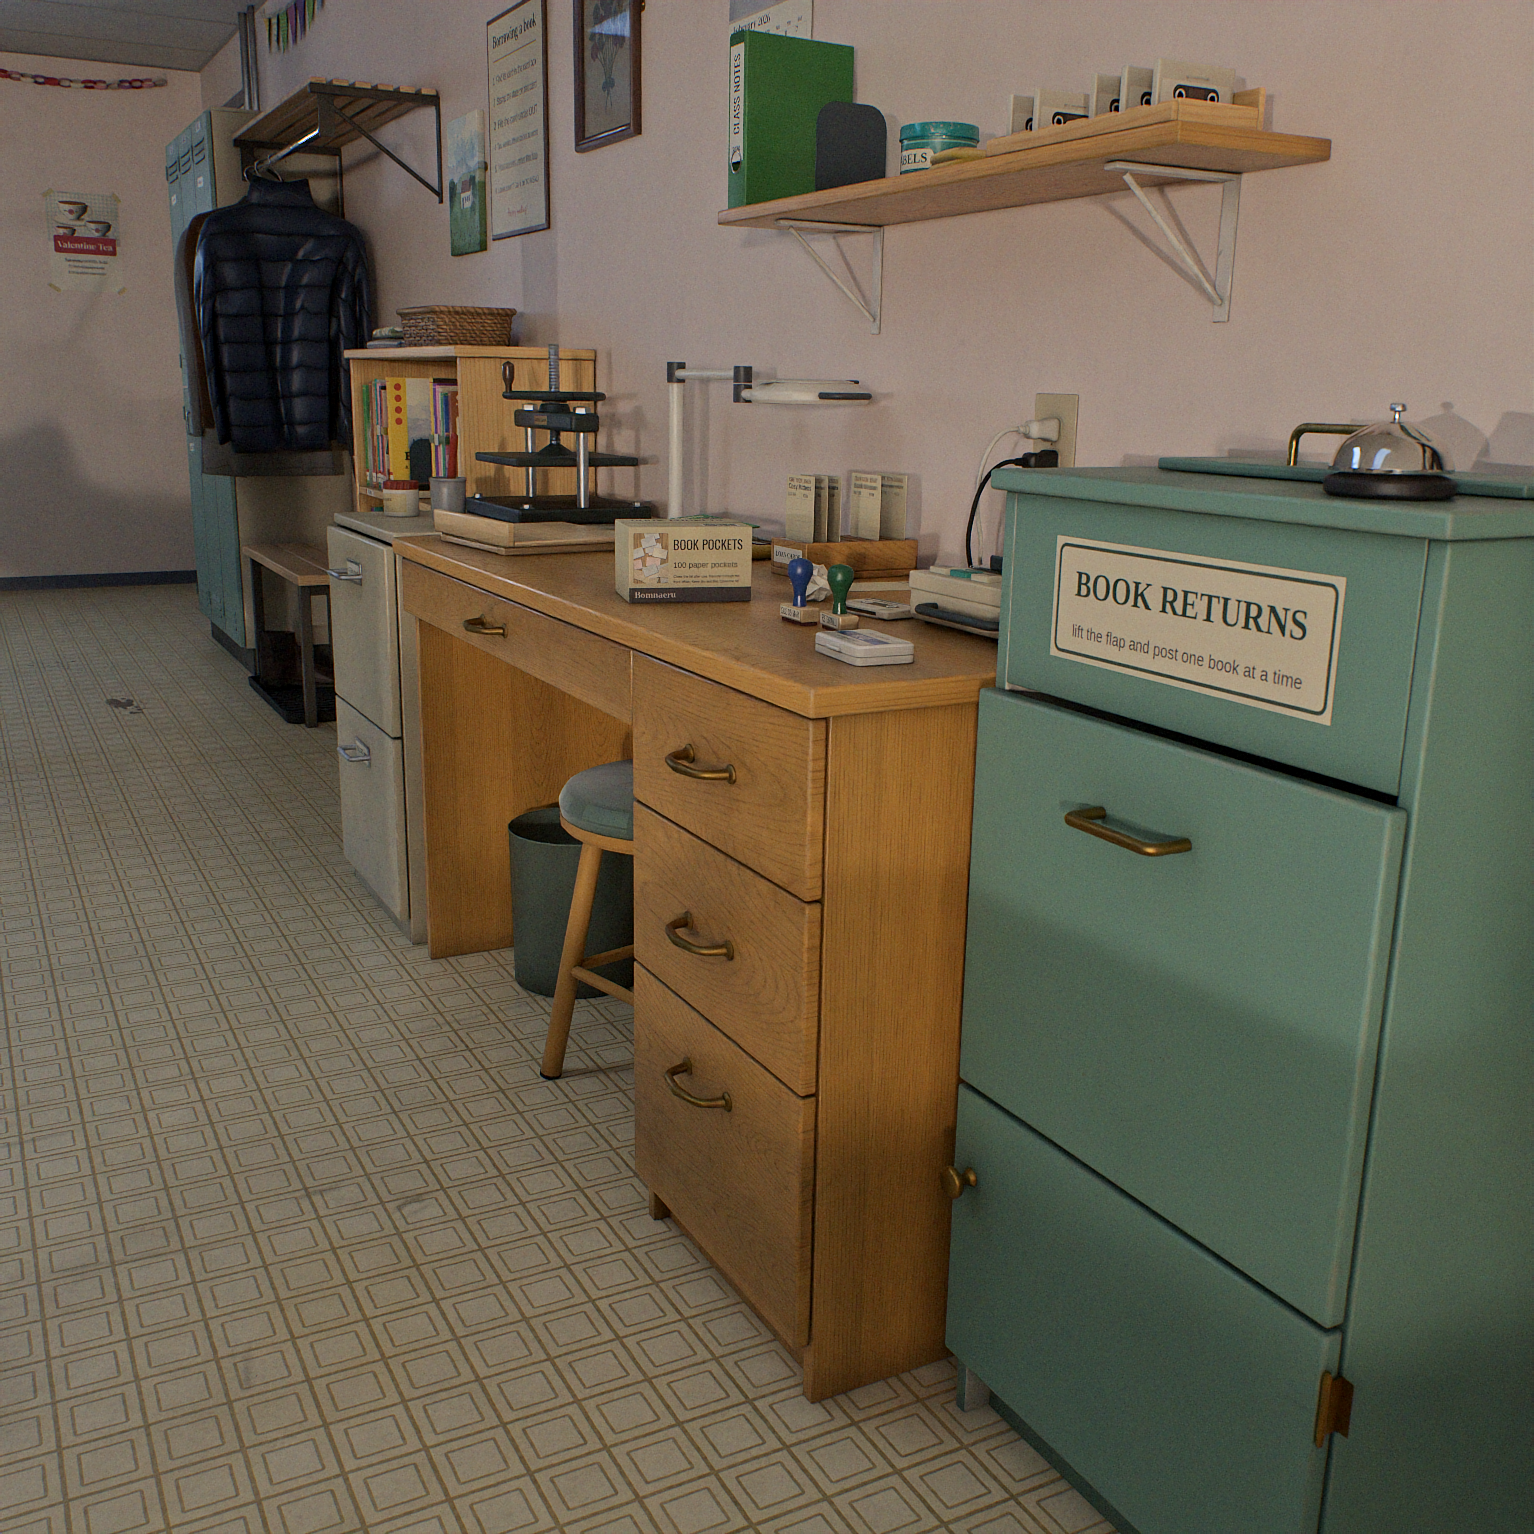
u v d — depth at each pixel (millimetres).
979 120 1978
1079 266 1836
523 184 3433
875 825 1410
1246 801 1074
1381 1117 1028
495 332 3403
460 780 2637
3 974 2585
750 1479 1427
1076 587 1244
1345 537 1000
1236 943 1097
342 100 4009
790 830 1406
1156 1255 1209
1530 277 1325
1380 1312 1078
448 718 2601
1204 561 1114
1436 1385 1133
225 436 4447
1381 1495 1131
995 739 1330
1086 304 1832
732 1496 1405
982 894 1370
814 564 1865
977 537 2072
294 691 4896
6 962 2638
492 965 2665
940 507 2142
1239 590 1087
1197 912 1129
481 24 3599
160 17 5901
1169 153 1472
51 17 5933
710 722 1534
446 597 2308
